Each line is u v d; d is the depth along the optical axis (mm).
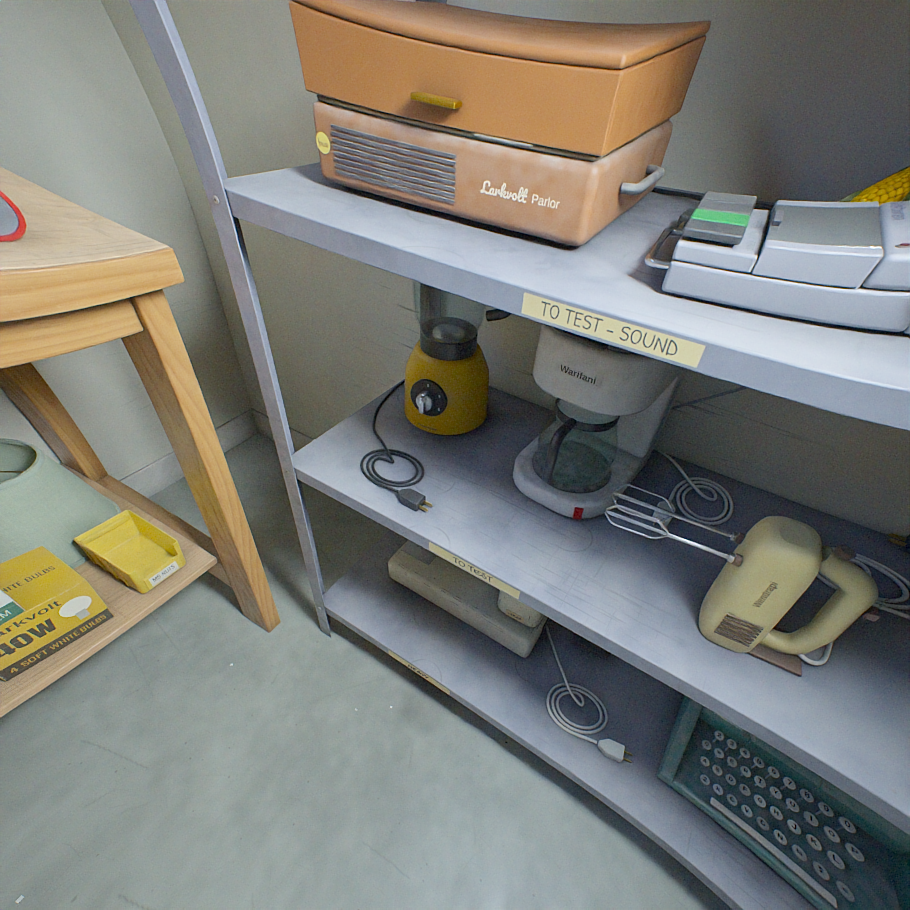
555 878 951
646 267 508
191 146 578
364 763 1054
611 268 501
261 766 1042
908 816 574
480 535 787
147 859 956
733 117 687
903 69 627
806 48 643
